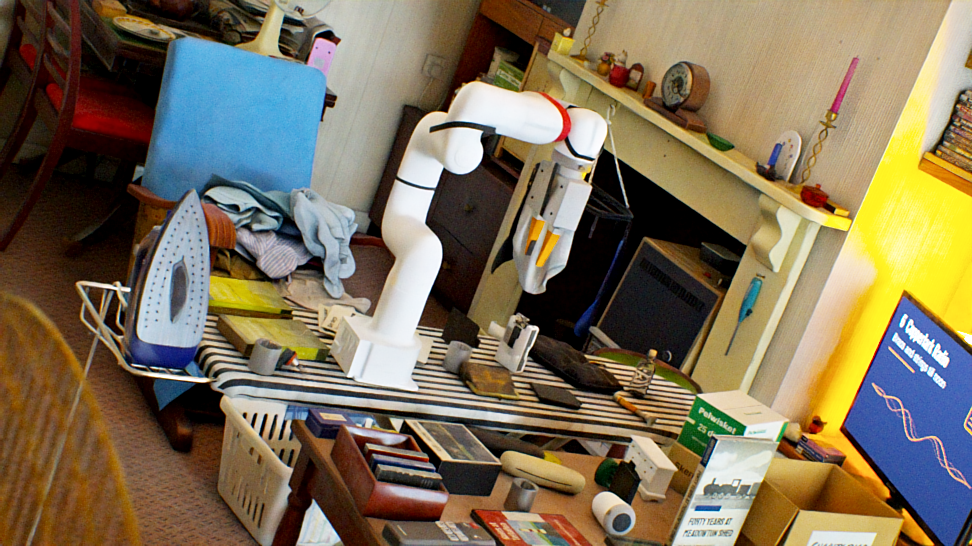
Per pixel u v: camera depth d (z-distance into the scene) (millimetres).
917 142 4093
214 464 4090
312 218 4315
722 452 2676
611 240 5444
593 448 4666
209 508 3856
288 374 2736
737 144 4550
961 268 4362
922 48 4005
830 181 4206
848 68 4142
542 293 5406
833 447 4127
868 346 4325
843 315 4232
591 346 4864
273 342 2712
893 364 4103
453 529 2459
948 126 4119
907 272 4274
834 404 4359
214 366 2668
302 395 2714
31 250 5058
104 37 4964
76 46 4792
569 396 3112
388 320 2830
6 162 5262
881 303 4278
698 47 4777
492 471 2670
